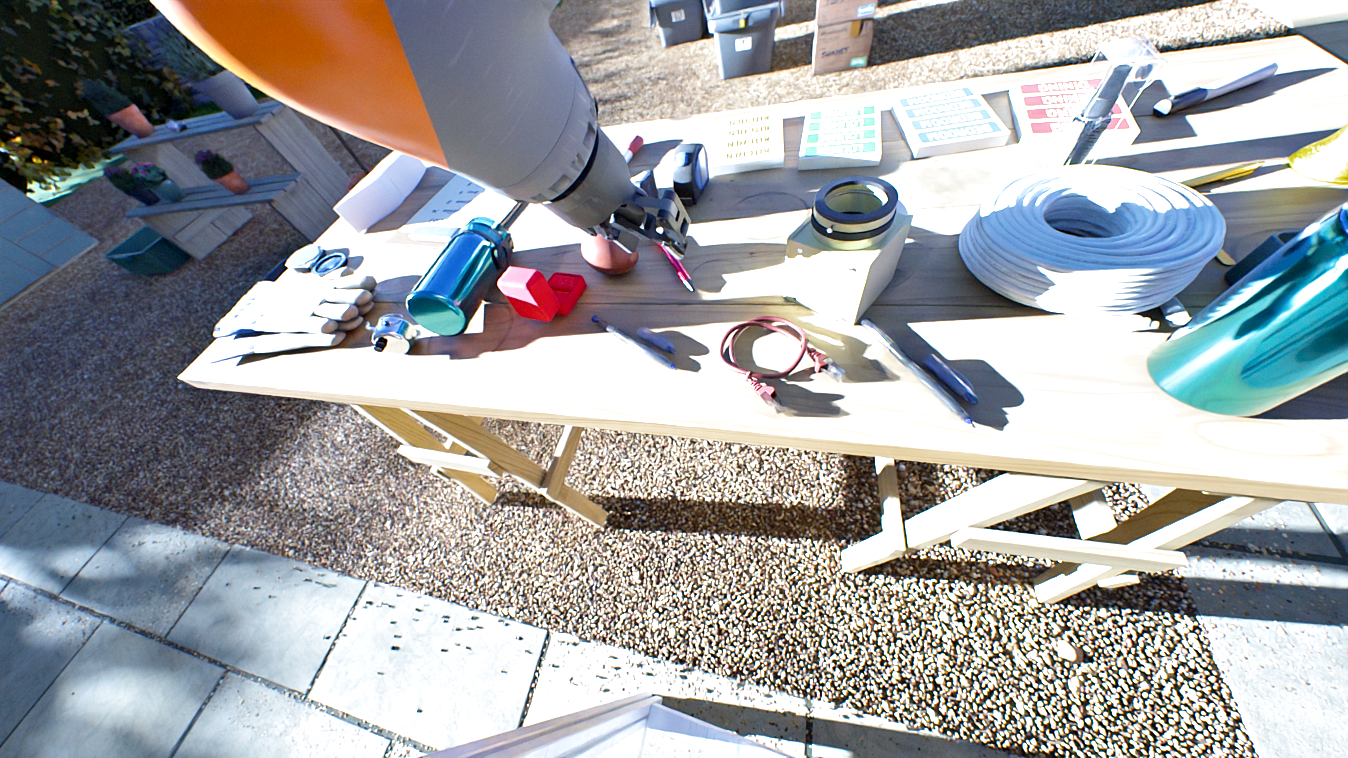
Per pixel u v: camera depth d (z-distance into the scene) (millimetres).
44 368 2348
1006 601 859
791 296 442
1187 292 358
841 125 598
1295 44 514
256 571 1275
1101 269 323
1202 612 787
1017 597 859
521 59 204
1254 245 370
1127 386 324
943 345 378
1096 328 356
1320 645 732
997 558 903
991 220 382
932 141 531
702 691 875
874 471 1064
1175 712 727
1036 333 366
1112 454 299
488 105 206
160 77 5615
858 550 880
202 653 1165
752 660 897
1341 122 428
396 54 170
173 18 153
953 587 892
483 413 472
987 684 796
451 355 514
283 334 596
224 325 617
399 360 530
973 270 399
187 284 2584
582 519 1162
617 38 3613
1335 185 389
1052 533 912
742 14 2317
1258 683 722
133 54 5242
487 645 1019
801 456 1132
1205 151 445
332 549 1272
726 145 634
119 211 3801
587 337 482
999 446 318
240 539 1367
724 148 631
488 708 943
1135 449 298
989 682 799
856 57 2295
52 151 4707
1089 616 819
